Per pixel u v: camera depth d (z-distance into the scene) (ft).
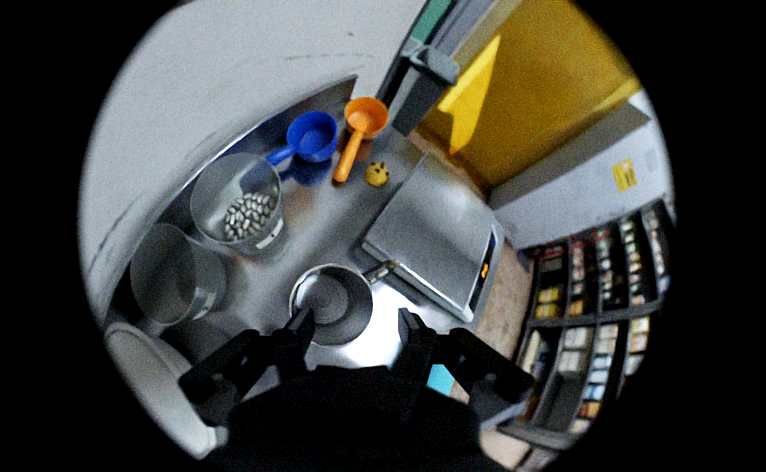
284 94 0.958
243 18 0.335
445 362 0.275
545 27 1.652
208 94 0.504
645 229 1.868
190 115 0.490
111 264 0.299
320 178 1.165
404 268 0.902
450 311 1.126
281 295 0.873
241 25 0.359
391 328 1.012
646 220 1.892
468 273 1.029
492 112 4.421
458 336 0.277
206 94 0.494
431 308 1.138
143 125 0.288
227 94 0.601
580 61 1.657
